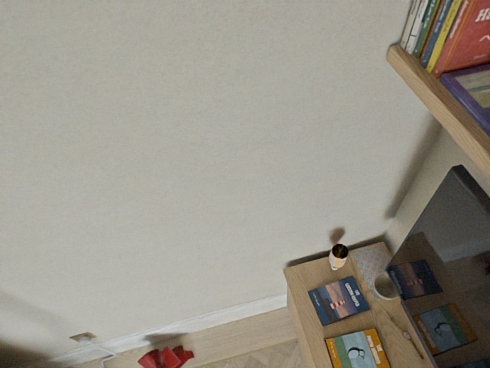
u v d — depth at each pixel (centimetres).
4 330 128.6
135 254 107.2
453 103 55.6
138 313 147.8
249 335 180.1
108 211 86.9
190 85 63.2
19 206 77.6
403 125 88.2
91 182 77.1
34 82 55.6
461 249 73.7
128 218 91.3
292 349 174.4
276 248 129.0
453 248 76.3
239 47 59.6
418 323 101.5
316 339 122.0
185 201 91.4
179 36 55.4
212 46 58.2
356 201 114.7
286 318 183.6
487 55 57.7
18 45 50.6
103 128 66.2
